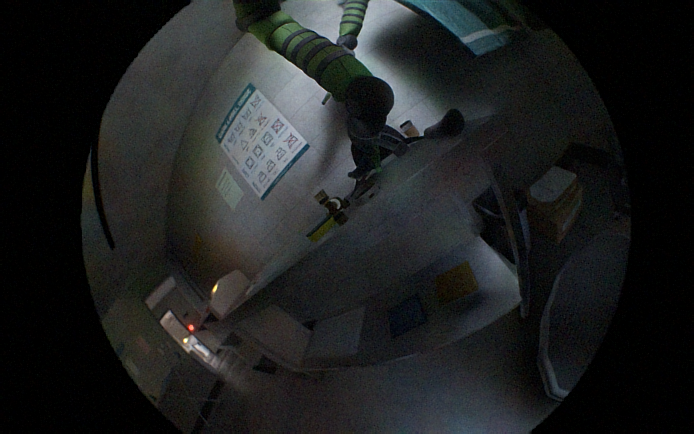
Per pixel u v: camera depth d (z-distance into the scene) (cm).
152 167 75.6
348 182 93.0
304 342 127.6
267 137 87.5
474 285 60.5
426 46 54.2
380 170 44.2
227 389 117.3
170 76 31.4
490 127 20.7
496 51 41.2
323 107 78.2
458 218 91.2
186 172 106.8
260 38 15.9
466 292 63.1
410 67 62.5
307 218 105.3
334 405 63.6
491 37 23.2
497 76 51.1
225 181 103.7
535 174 69.0
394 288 104.2
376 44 58.5
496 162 25.6
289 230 110.9
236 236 122.4
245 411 69.7
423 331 63.3
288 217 107.1
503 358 36.4
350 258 39.9
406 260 107.0
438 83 63.8
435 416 32.1
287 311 151.4
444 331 55.9
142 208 84.4
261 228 114.3
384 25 51.0
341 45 33.4
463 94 63.2
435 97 67.6
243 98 77.7
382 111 21.6
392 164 61.4
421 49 55.9
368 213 30.4
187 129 89.3
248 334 78.2
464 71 56.5
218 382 127.7
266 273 61.2
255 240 119.9
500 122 19.8
